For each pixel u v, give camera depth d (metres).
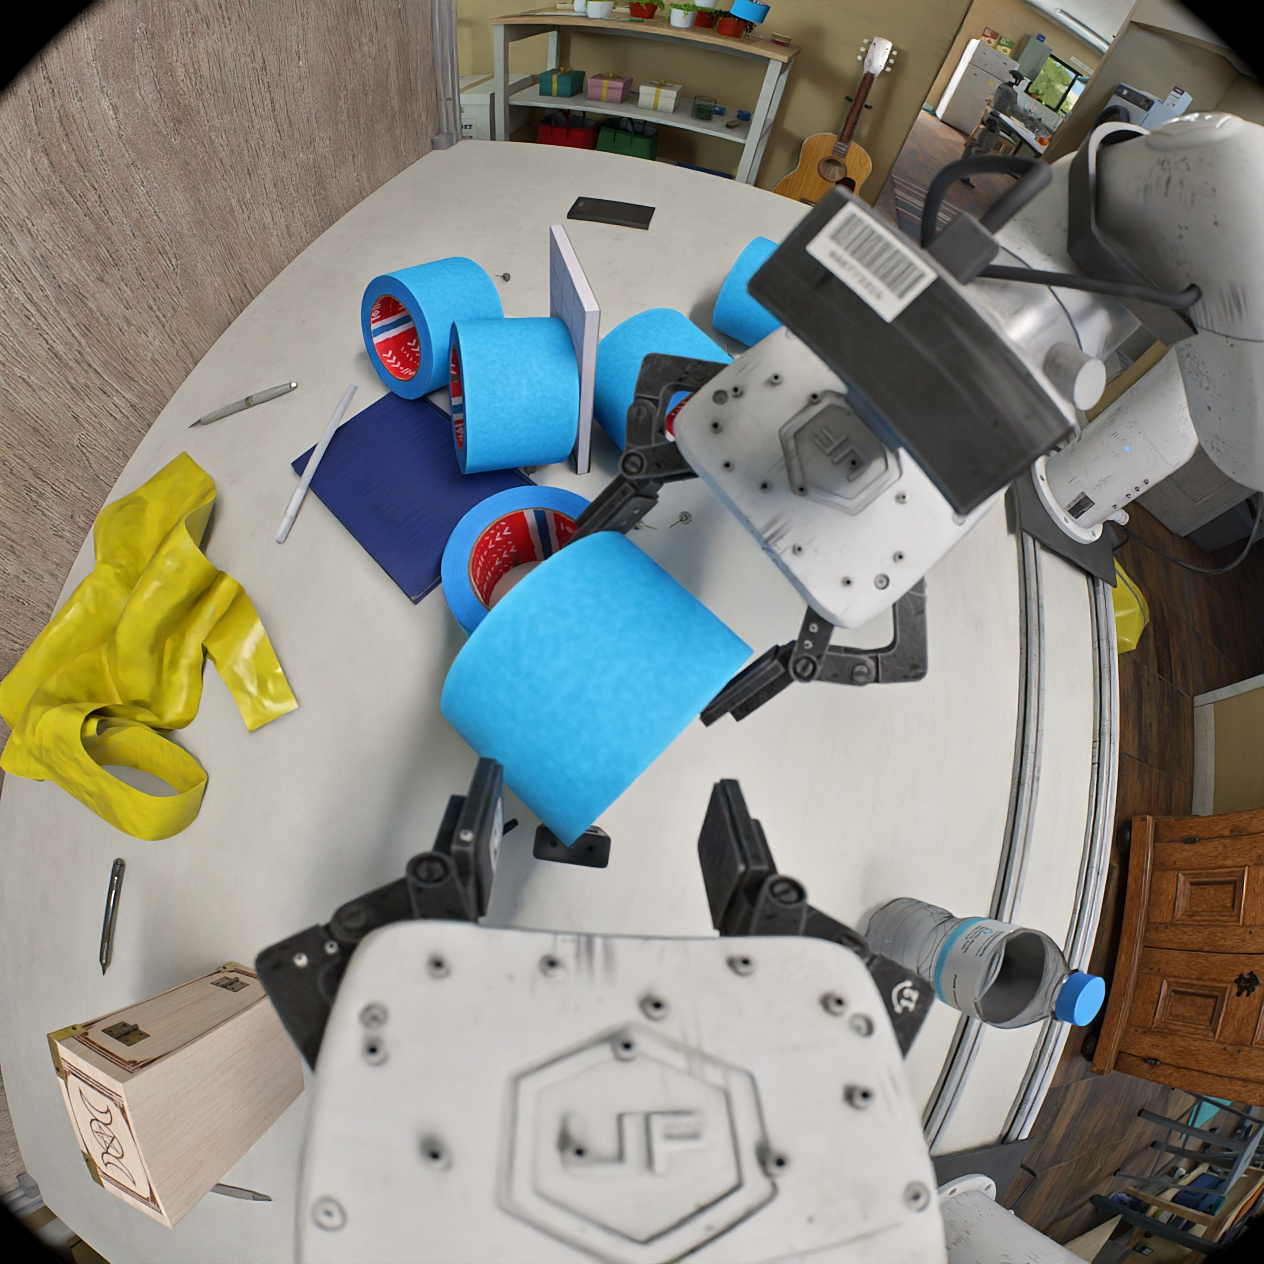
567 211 0.553
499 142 0.625
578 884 0.333
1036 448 0.073
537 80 1.393
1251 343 0.060
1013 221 0.110
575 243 0.527
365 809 0.329
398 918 0.100
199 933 0.276
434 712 0.355
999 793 0.388
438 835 0.127
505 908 0.322
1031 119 1.863
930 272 0.070
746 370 0.162
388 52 0.358
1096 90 1.048
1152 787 1.287
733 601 0.407
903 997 0.096
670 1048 0.066
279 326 0.447
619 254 0.527
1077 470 0.415
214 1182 0.114
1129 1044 0.801
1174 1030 0.666
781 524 0.168
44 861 0.253
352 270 0.483
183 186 0.258
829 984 0.080
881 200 2.207
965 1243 0.170
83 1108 0.076
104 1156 0.068
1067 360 0.112
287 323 0.449
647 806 0.354
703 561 0.413
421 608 0.375
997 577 0.454
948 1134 0.286
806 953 0.086
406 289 0.314
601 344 0.348
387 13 0.292
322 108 0.349
